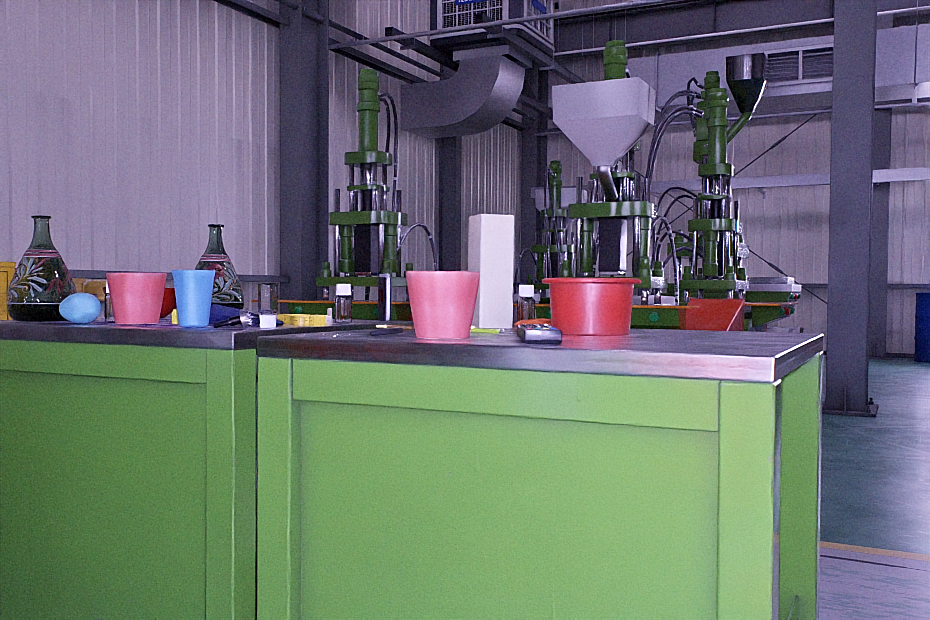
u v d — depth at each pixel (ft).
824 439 17.403
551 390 3.613
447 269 38.160
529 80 44.619
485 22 27.914
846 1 20.861
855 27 20.787
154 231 23.884
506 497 3.797
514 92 32.993
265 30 27.788
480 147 41.900
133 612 5.250
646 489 3.524
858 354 20.908
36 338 5.436
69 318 5.523
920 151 39.266
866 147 20.735
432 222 37.810
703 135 25.640
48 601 5.573
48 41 20.891
